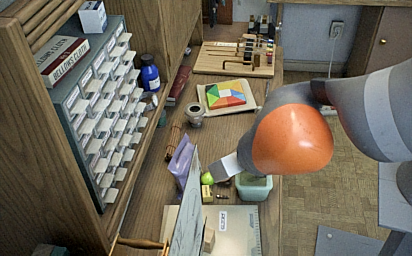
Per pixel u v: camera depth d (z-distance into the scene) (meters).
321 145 0.588
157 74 0.986
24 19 0.400
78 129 0.621
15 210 0.620
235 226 0.800
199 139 1.134
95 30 0.688
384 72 0.503
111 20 0.730
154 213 0.938
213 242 0.757
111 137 0.739
